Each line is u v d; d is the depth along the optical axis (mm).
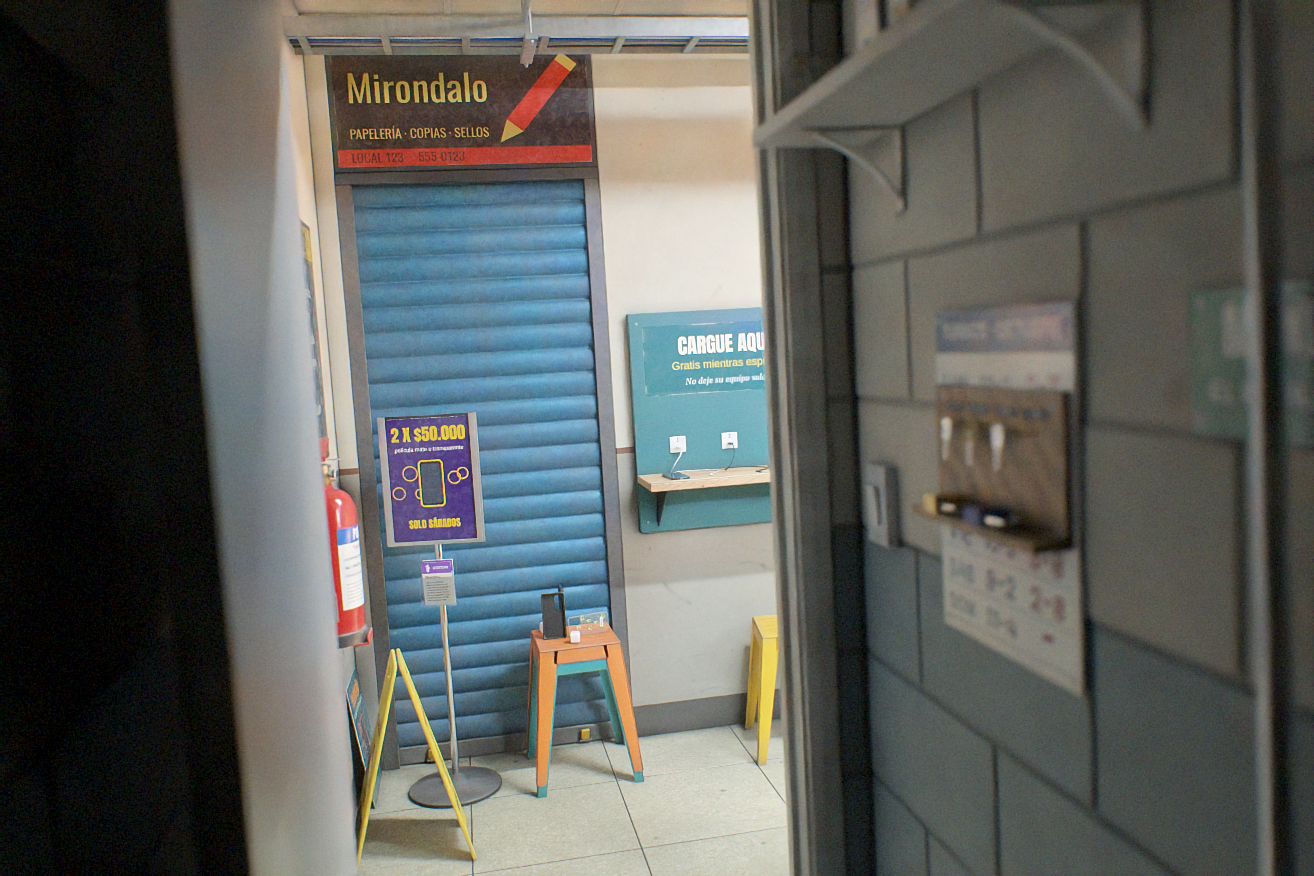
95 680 954
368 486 3667
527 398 3782
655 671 3927
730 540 3945
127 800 1015
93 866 918
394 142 3597
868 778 1645
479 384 3734
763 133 1385
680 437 3829
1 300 816
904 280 1381
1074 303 997
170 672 1185
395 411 3686
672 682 3944
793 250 1544
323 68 3531
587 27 3281
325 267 3582
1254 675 807
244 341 892
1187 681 884
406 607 3747
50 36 962
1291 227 739
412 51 3373
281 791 901
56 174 952
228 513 765
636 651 3906
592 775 3611
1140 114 884
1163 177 867
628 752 3526
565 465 3821
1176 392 871
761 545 3971
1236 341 792
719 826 3176
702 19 3350
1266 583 734
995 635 1197
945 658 1345
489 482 3768
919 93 1168
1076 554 1024
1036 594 1103
